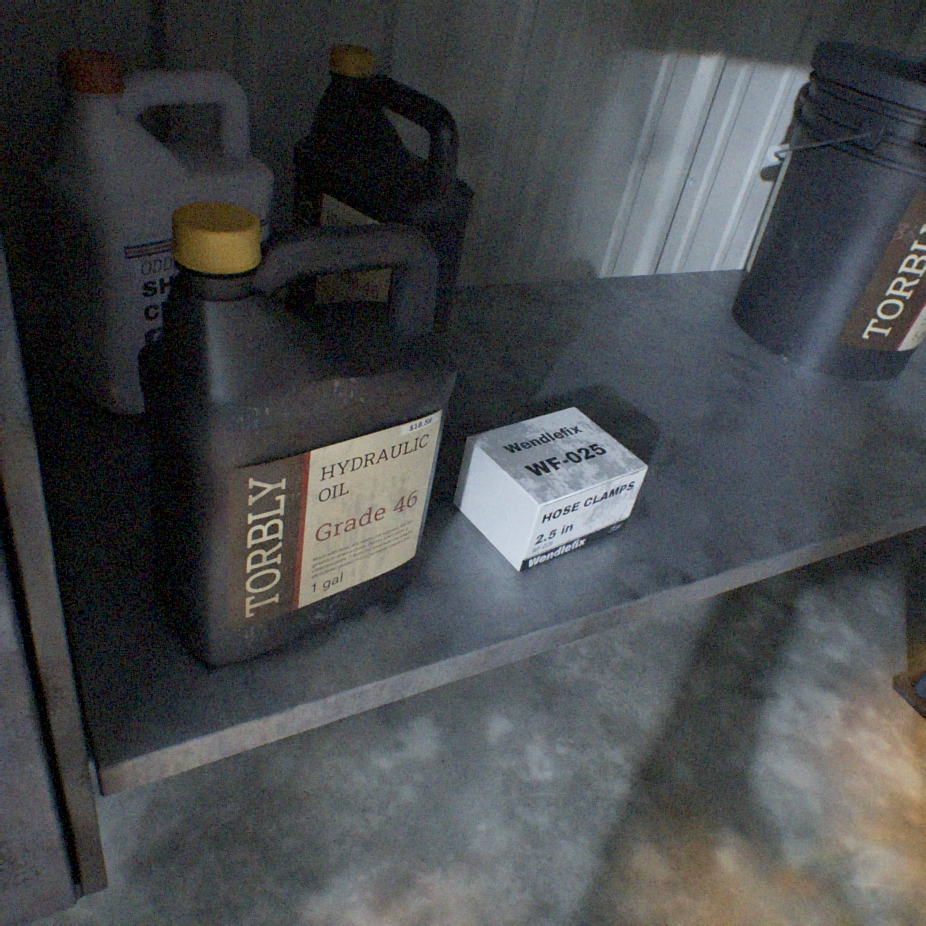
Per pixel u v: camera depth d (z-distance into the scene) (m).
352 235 0.473
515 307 1.100
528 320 1.075
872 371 1.111
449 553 0.692
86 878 0.509
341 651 0.589
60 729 0.419
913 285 1.027
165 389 0.454
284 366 0.455
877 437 0.997
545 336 1.048
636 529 0.765
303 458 0.483
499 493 0.684
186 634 0.548
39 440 0.709
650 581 0.711
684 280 1.294
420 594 0.648
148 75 0.651
